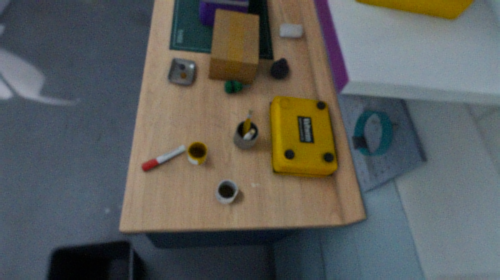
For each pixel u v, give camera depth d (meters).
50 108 1.733
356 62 0.325
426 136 0.566
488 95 0.353
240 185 0.805
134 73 1.975
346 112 0.836
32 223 1.428
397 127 0.621
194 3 1.121
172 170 0.786
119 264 1.414
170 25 1.044
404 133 0.625
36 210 1.458
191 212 0.743
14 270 1.324
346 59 0.324
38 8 2.076
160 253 1.478
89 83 1.868
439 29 0.392
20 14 2.019
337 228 0.887
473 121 0.472
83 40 2.021
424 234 0.560
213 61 0.882
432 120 0.554
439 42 0.377
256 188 0.810
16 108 1.691
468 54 0.377
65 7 2.132
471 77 0.355
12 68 1.808
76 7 2.153
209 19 1.028
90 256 1.292
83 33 2.051
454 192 0.500
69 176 1.569
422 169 0.572
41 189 1.510
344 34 0.345
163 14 1.063
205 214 0.748
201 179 0.790
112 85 1.895
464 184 0.483
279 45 1.109
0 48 1.859
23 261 1.347
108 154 1.670
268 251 1.591
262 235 1.189
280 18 1.188
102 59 1.977
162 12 1.067
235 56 0.886
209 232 1.039
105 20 2.149
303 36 1.163
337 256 0.880
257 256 1.567
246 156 0.852
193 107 0.896
